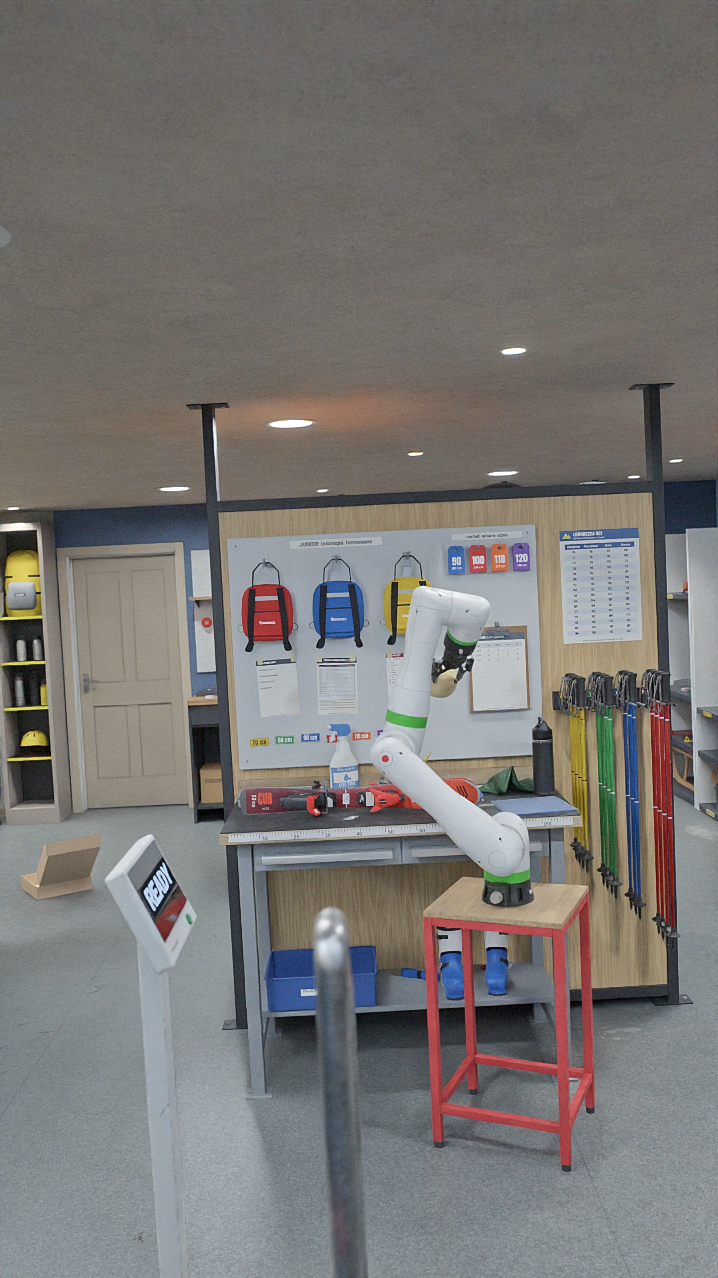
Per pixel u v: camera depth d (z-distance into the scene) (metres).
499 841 2.763
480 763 3.812
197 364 3.078
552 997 3.467
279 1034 3.760
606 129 1.575
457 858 3.277
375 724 3.773
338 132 1.545
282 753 3.773
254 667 3.756
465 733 3.779
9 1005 4.154
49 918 5.287
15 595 7.521
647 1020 3.733
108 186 1.704
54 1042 3.784
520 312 2.654
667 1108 3.103
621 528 3.762
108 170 1.639
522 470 6.548
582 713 3.536
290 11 1.208
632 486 3.758
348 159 1.646
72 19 1.198
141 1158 2.966
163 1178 1.923
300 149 1.599
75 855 5.556
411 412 4.134
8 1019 4.012
